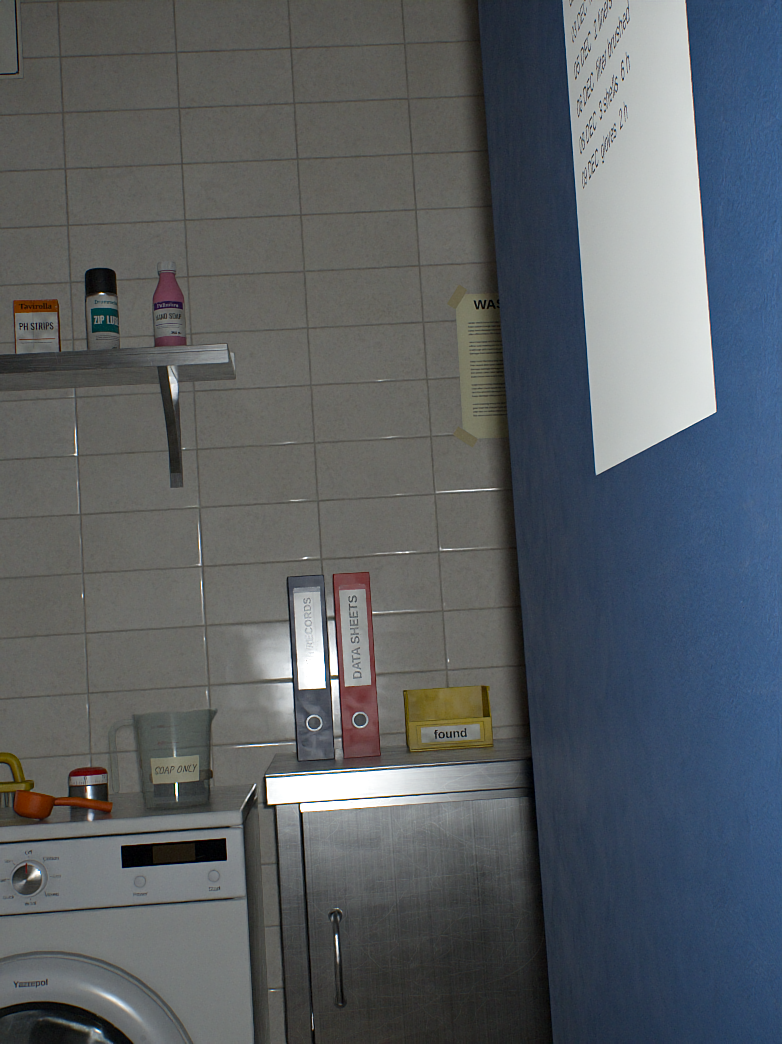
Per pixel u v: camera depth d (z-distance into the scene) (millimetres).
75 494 2778
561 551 814
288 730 2752
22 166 2838
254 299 2834
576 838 820
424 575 2796
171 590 2768
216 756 2741
